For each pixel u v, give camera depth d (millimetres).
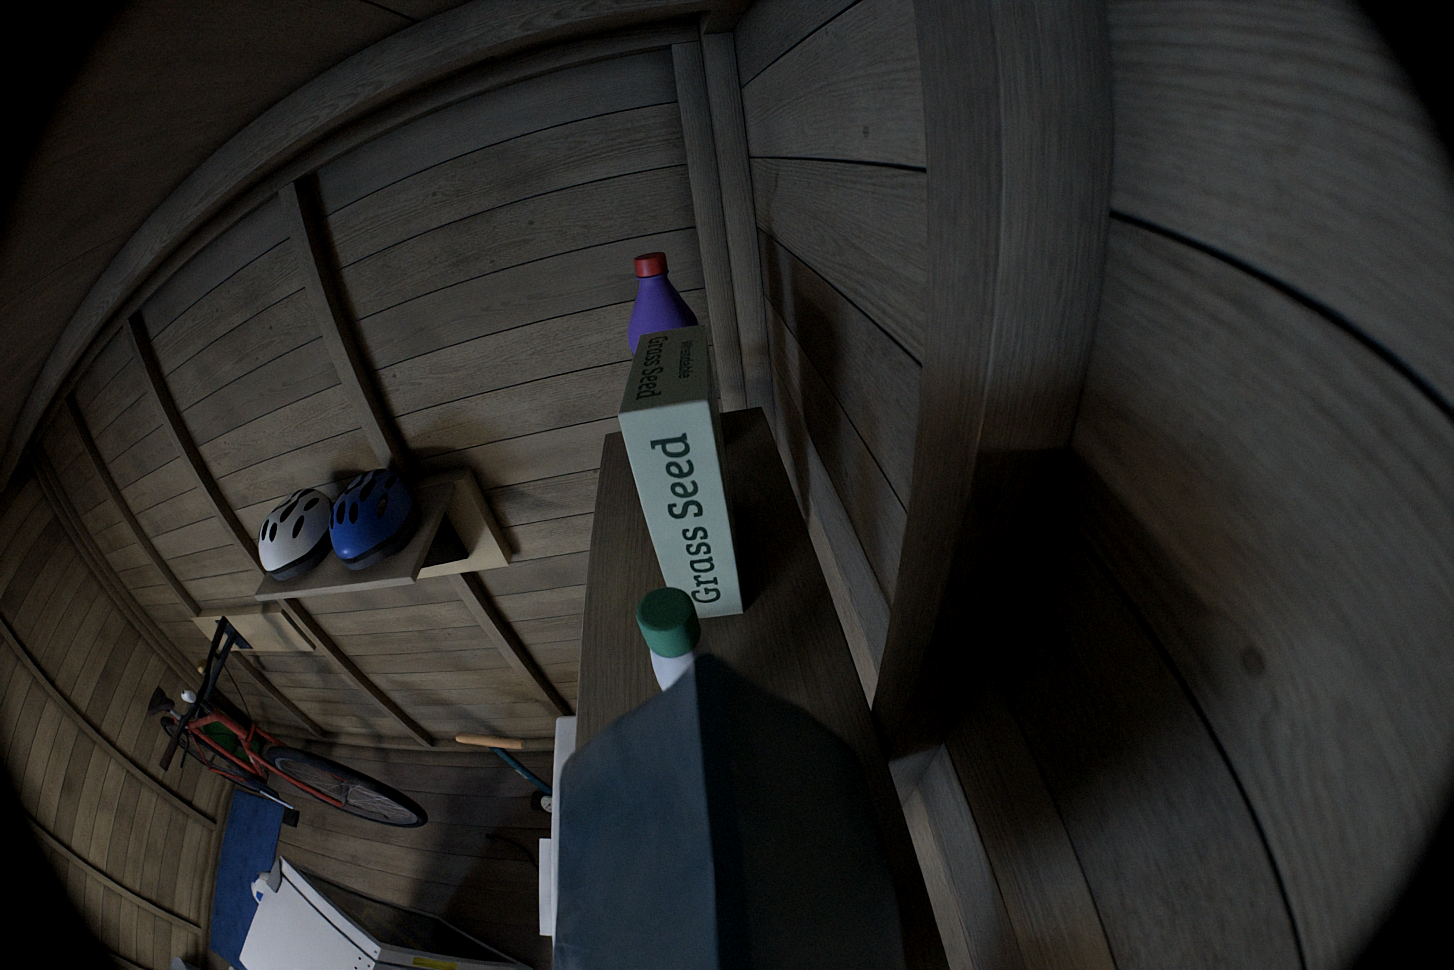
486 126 656
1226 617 92
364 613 1305
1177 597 114
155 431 768
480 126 653
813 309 532
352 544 746
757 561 497
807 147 405
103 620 870
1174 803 101
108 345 554
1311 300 53
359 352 846
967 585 207
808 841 76
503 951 1109
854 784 102
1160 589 123
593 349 953
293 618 1221
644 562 512
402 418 959
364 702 1631
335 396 890
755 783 79
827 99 320
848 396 469
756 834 70
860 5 210
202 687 778
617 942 64
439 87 556
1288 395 66
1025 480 174
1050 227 115
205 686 790
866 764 318
